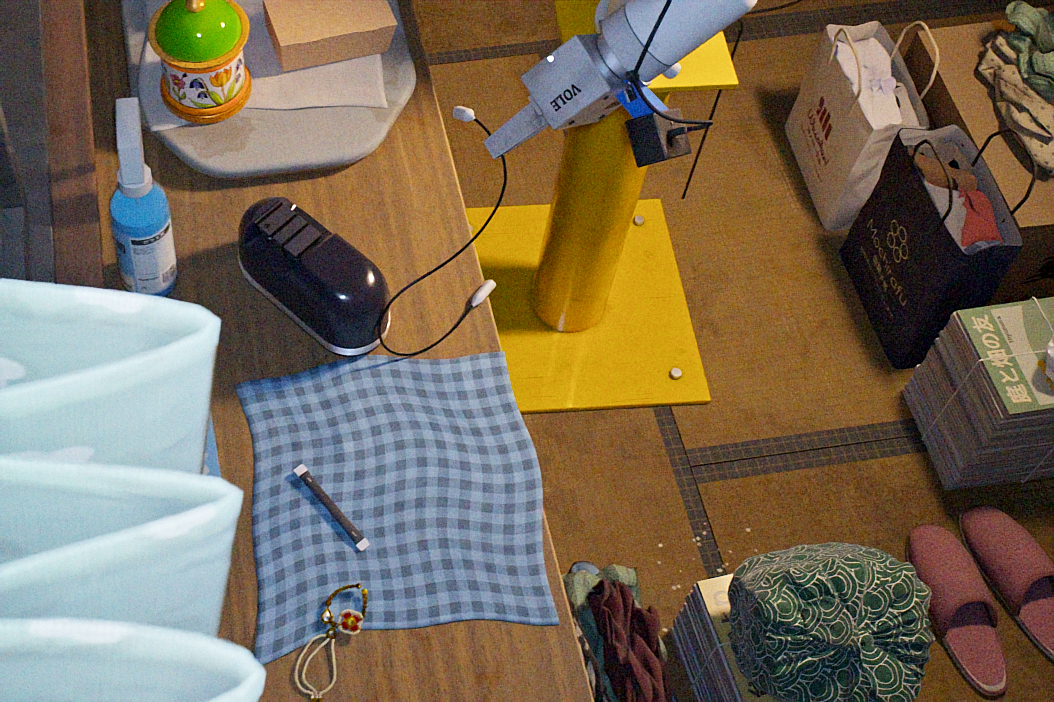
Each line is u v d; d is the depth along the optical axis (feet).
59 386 1.106
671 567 7.448
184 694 1.061
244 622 4.761
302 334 5.413
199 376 1.185
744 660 6.367
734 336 8.274
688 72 6.364
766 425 7.943
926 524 7.567
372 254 5.634
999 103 7.979
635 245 8.583
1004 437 7.282
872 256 8.202
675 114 4.650
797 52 9.581
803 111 8.871
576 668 4.698
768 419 7.965
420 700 4.626
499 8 9.763
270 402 5.238
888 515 7.649
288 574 4.858
